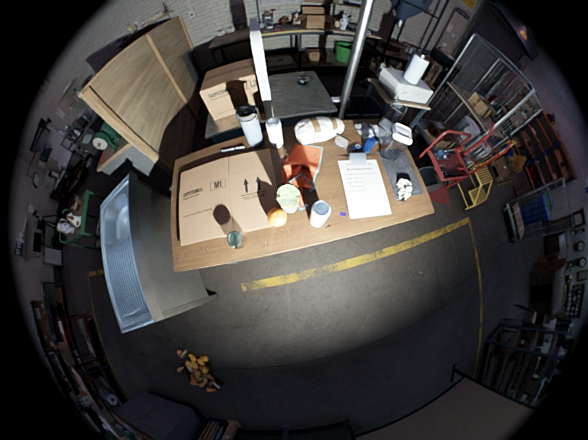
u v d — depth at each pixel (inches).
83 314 36.38
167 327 48.53
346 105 39.83
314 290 55.51
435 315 53.08
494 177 73.02
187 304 34.85
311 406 43.20
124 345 41.28
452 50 56.50
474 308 52.85
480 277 56.63
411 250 59.40
